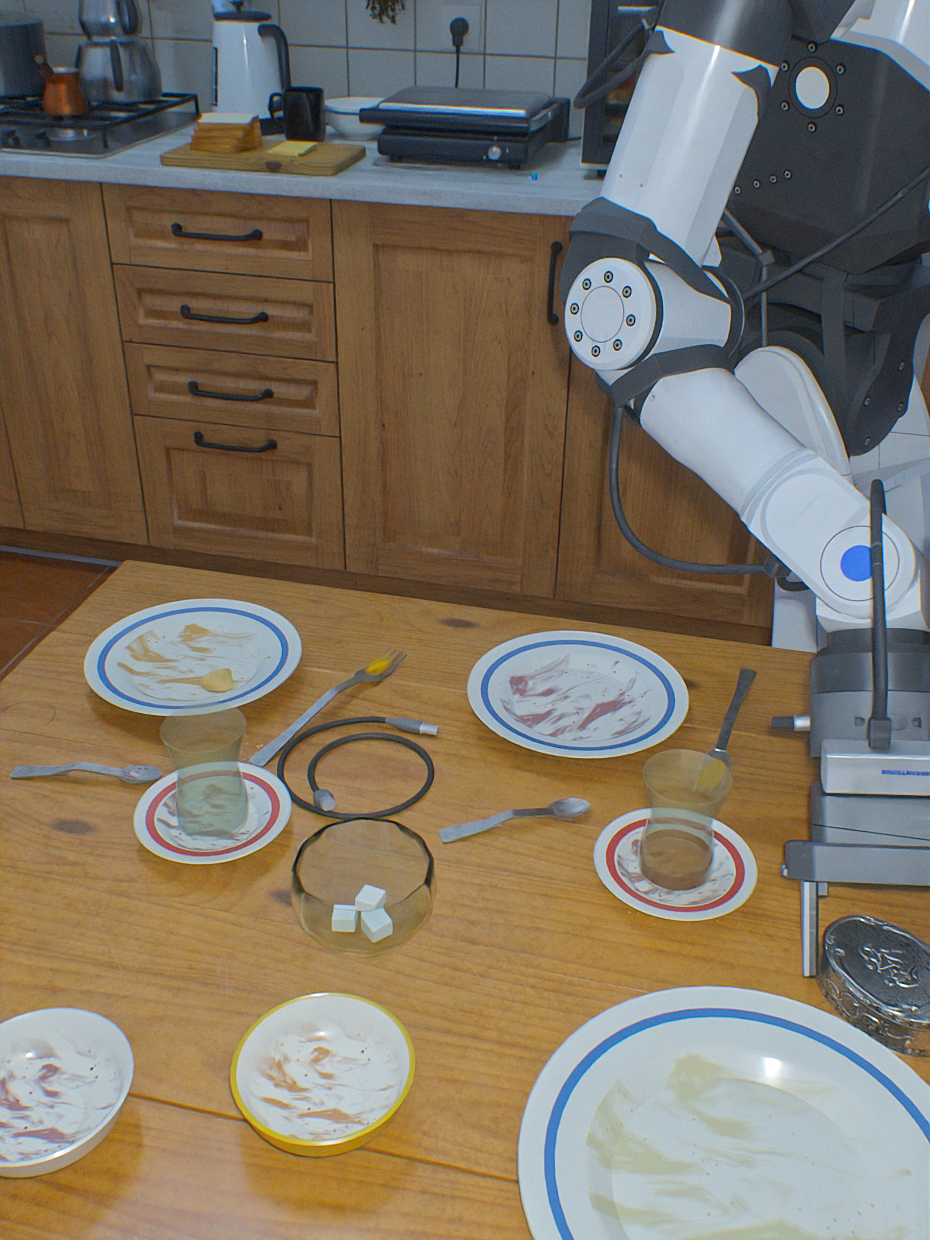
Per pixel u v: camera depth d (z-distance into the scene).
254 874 0.864
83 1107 0.691
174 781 0.928
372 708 1.041
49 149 2.284
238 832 0.895
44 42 2.590
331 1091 0.703
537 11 2.451
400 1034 0.704
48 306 2.401
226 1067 0.723
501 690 1.042
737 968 0.797
